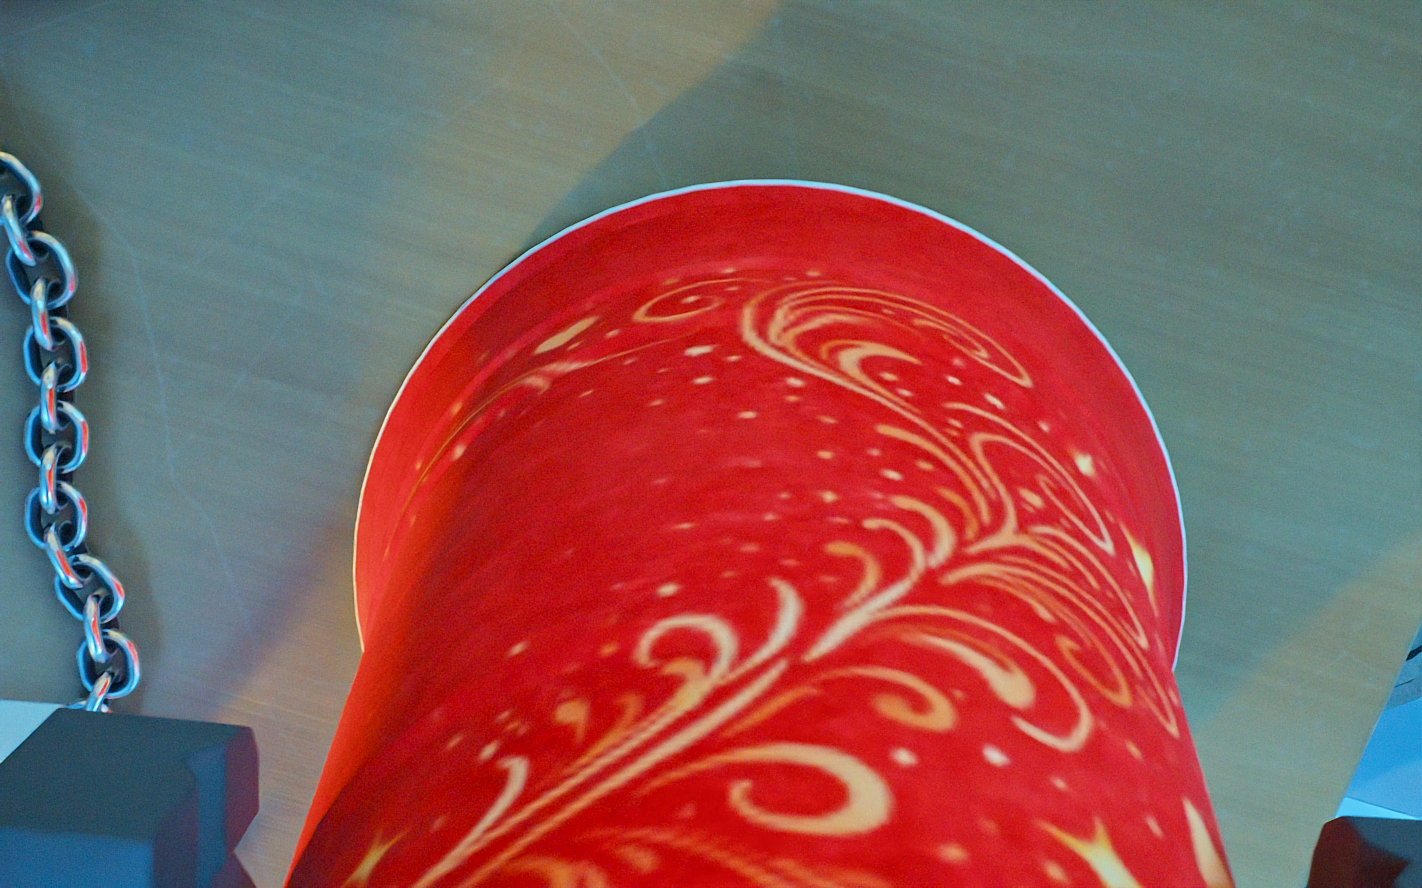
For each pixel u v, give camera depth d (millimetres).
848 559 101
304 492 176
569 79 164
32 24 165
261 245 170
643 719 86
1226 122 163
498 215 168
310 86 165
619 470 116
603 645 93
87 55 165
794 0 161
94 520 178
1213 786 181
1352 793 844
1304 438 171
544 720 89
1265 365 169
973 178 165
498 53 164
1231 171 164
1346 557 174
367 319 171
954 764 84
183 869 85
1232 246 166
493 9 163
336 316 171
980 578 104
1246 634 177
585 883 74
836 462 114
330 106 166
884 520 107
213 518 177
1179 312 168
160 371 173
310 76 165
